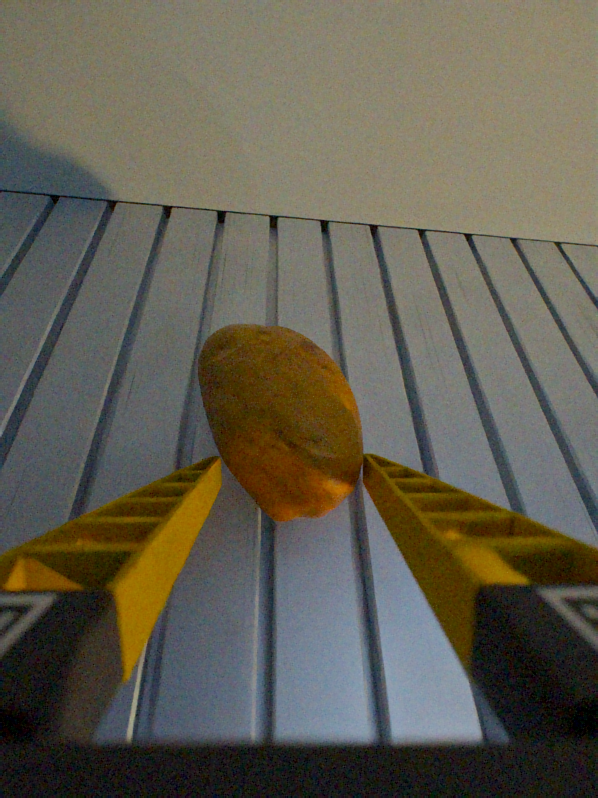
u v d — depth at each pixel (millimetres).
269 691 153
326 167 280
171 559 95
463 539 81
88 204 298
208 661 147
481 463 209
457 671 154
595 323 288
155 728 134
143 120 249
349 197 303
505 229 333
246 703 141
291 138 261
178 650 148
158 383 214
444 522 94
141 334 232
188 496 112
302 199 304
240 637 152
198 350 245
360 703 145
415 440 212
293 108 244
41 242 268
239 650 150
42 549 81
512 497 206
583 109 245
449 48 216
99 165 277
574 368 258
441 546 78
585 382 252
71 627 56
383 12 201
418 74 227
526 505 198
